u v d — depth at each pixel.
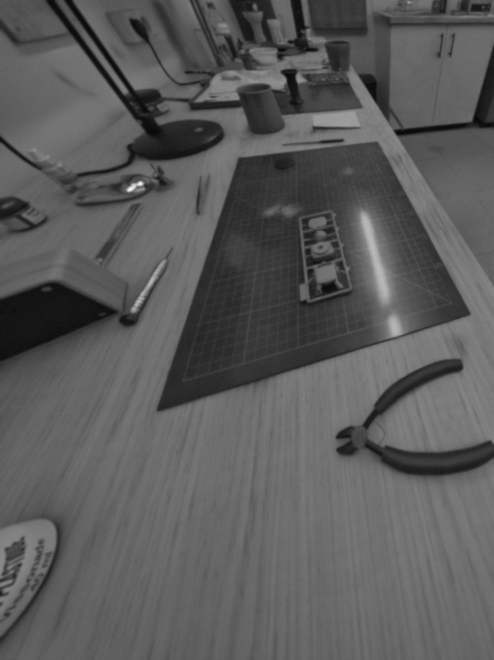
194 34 0.900
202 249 0.308
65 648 0.122
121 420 0.186
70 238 0.318
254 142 0.521
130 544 0.145
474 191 1.629
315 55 1.195
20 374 0.207
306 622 0.128
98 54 0.590
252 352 0.220
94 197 0.358
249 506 0.157
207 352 0.219
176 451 0.174
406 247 0.312
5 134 0.393
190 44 0.917
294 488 0.163
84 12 0.573
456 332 0.238
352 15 1.844
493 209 1.498
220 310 0.248
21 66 0.431
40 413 0.189
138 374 0.208
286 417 0.189
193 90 0.770
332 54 0.914
